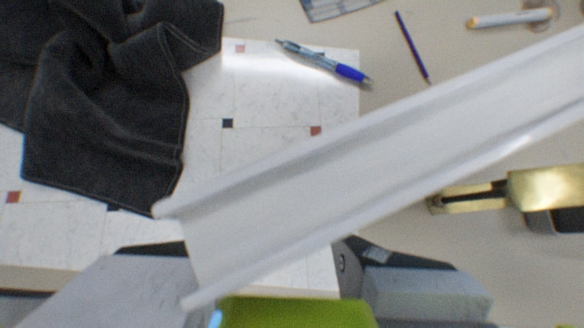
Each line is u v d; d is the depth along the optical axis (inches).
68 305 2.30
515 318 9.28
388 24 12.80
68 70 9.84
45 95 8.76
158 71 10.14
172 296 2.49
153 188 9.84
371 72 11.97
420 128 2.03
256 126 10.92
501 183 7.98
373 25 12.75
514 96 2.15
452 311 2.88
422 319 2.90
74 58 10.20
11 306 10.32
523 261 9.86
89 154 9.89
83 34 9.90
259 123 10.96
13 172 9.96
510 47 12.71
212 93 11.27
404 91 11.76
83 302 2.34
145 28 10.09
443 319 2.90
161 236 9.52
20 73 10.98
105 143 9.57
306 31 12.47
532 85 2.18
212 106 11.09
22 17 10.20
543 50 2.14
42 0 10.37
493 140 2.02
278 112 11.14
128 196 9.72
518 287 9.58
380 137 1.99
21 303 10.36
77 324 2.12
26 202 9.66
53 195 9.78
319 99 11.40
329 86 11.61
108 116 10.41
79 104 8.65
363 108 11.42
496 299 9.44
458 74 12.14
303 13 12.78
